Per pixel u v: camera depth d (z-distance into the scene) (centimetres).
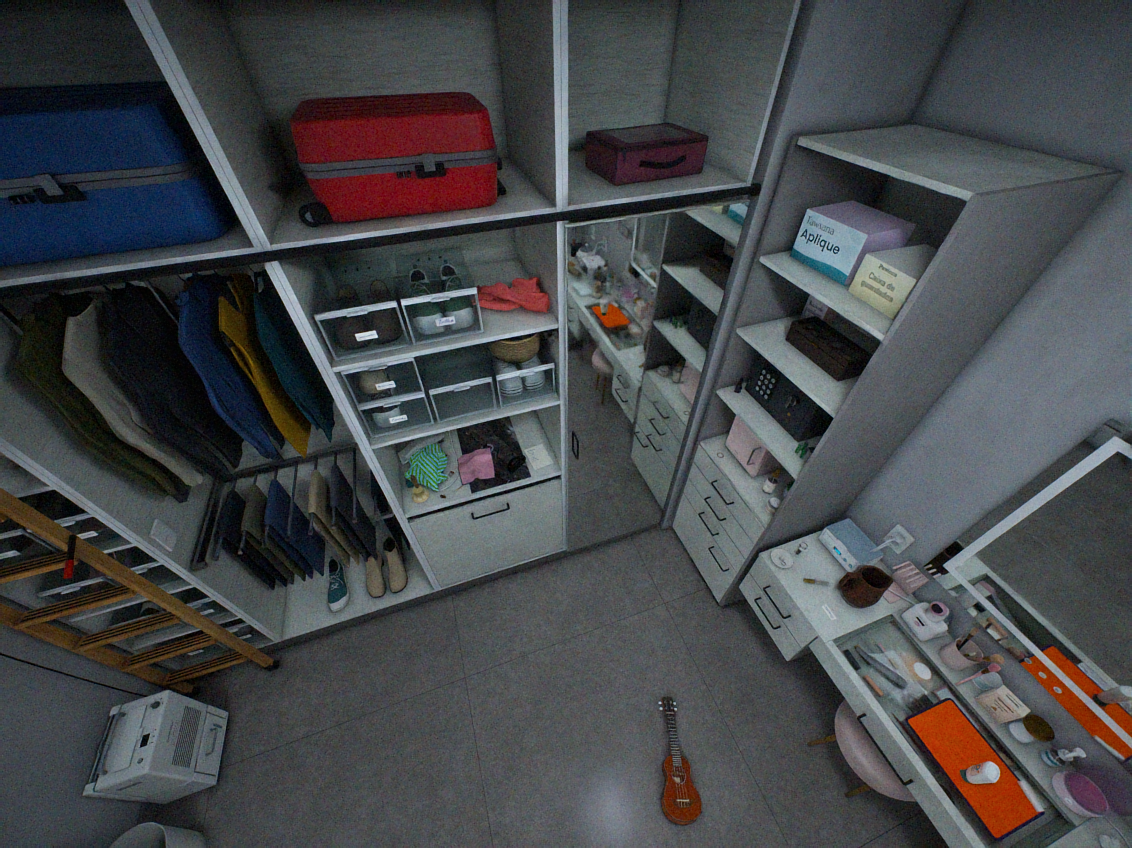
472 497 203.8
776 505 189.1
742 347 183.9
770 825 187.3
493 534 231.3
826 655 170.1
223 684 227.9
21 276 97.0
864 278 128.7
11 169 89.0
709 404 205.9
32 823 147.1
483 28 136.9
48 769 155.8
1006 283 115.7
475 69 143.1
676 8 149.8
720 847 182.7
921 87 133.8
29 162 89.3
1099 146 104.5
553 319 154.7
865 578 178.9
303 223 117.9
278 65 127.6
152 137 93.5
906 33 121.1
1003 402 135.3
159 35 79.7
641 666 231.9
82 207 96.5
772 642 239.8
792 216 146.2
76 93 102.2
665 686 225.2
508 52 132.5
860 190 148.2
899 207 147.3
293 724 215.1
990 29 117.7
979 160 108.6
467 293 137.4
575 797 194.5
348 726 214.2
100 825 168.5
